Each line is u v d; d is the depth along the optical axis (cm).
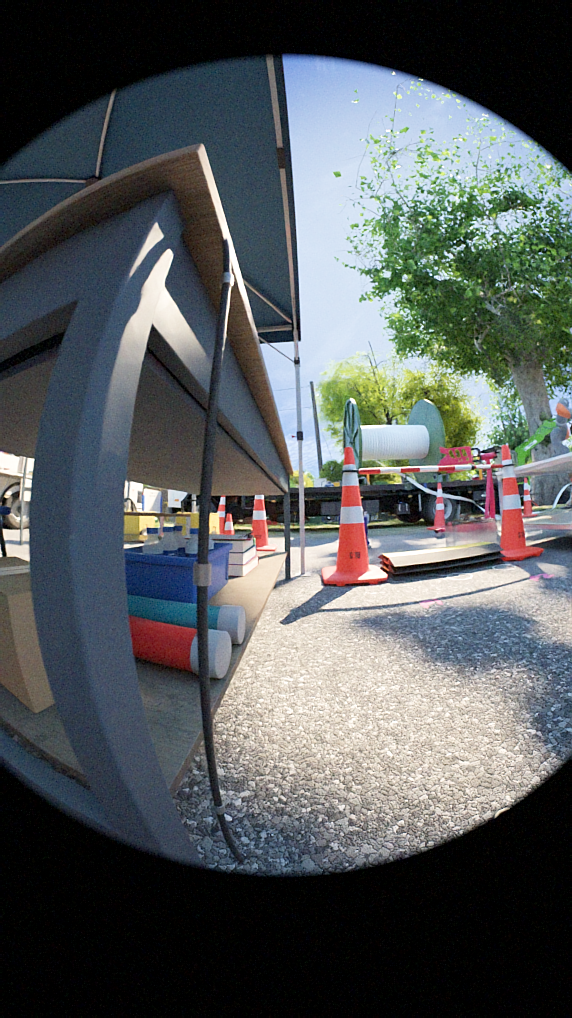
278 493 166.4
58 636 8.2
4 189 55.4
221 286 20.1
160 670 31.7
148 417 31.7
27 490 311.9
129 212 13.7
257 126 60.5
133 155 79.0
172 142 71.1
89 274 13.0
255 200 109.0
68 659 7.9
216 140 70.1
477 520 215.0
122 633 11.0
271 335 223.1
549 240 361.0
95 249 13.7
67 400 10.2
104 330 10.9
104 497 11.3
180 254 19.5
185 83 34.5
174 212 15.1
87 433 10.2
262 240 140.6
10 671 15.3
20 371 16.6
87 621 8.8
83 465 9.9
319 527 750.2
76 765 9.9
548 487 742.9
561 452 186.3
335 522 1027.6
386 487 540.3
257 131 63.5
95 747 6.9
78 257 13.9
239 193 105.7
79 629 8.3
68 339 11.1
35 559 8.9
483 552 144.5
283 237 133.2
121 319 11.9
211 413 17.1
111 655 9.6
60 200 95.2
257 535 307.5
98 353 10.6
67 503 9.2
